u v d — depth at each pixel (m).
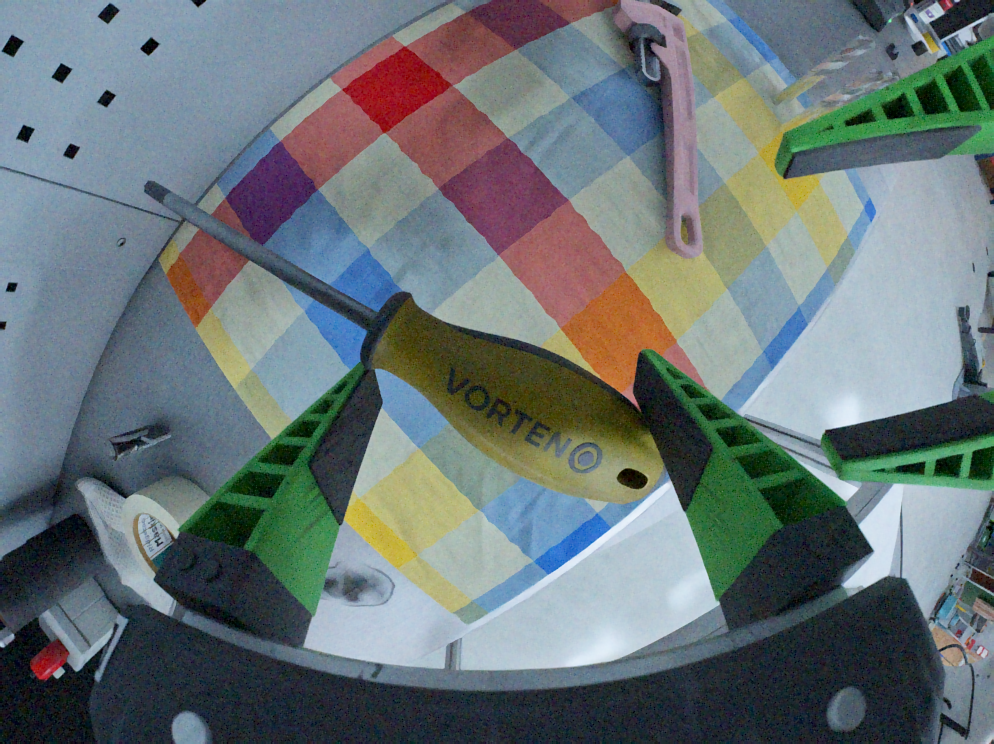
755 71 0.227
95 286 0.175
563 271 0.239
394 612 0.258
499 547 0.254
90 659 0.191
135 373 0.231
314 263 0.231
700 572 1.313
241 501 0.058
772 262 0.244
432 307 0.237
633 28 0.201
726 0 0.218
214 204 0.223
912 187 1.204
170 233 0.219
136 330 0.228
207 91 0.147
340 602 0.256
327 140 0.223
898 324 1.269
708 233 0.240
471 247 0.235
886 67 0.226
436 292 0.237
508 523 0.252
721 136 0.233
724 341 0.247
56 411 0.192
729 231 0.240
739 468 0.060
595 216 0.236
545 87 0.226
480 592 0.257
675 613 1.331
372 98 0.222
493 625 1.291
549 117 0.228
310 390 0.239
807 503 0.053
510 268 0.237
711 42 0.224
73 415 0.223
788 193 0.239
